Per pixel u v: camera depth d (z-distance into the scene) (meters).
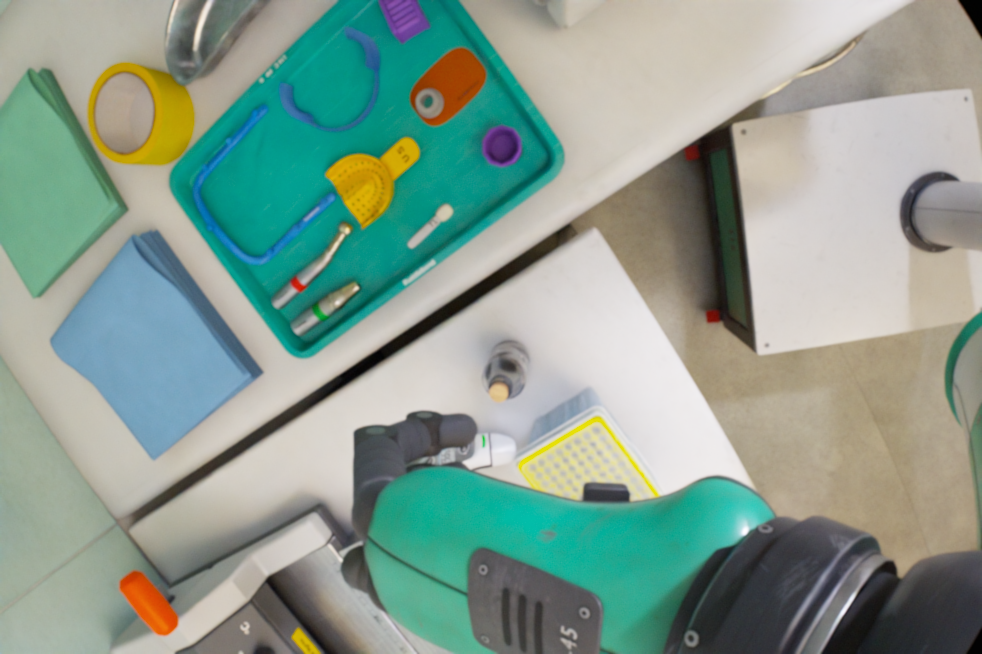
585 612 0.123
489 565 0.142
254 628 0.527
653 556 0.120
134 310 0.548
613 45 0.424
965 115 0.815
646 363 0.486
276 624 0.542
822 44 0.389
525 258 1.358
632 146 0.441
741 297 1.073
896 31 1.038
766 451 1.353
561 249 0.478
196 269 0.559
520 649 0.139
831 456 1.318
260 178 0.514
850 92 1.100
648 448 0.506
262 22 0.478
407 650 0.574
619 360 0.490
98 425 0.650
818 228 0.931
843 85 1.100
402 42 0.448
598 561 0.127
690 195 1.238
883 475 1.299
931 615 0.071
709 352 1.321
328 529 0.568
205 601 0.515
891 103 0.847
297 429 0.584
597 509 0.142
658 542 0.121
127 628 0.582
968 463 1.237
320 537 0.553
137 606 0.440
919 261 0.902
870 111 0.859
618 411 0.503
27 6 0.524
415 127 0.471
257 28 0.480
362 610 0.571
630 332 0.482
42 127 0.527
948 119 0.826
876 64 1.070
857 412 1.276
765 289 0.980
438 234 0.492
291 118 0.492
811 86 1.117
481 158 0.466
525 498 0.153
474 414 0.535
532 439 0.529
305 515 0.580
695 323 1.311
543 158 0.455
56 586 0.573
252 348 0.570
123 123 0.524
